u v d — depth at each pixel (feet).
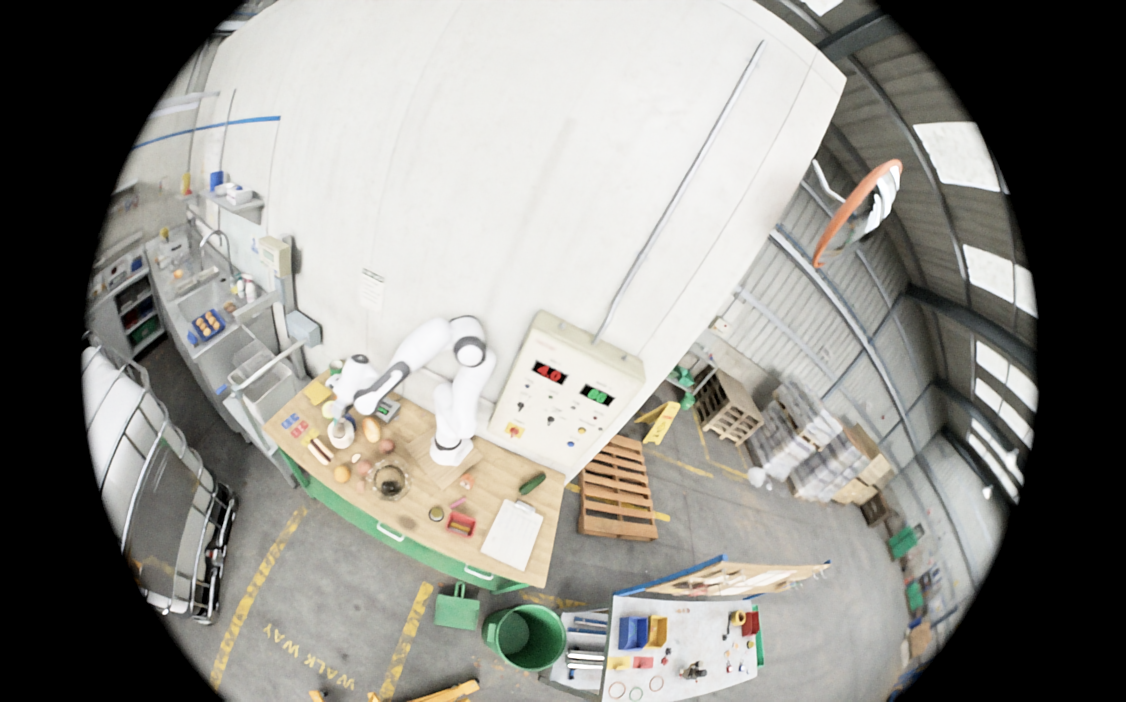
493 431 3.599
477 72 1.728
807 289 12.392
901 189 4.867
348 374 2.434
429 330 2.496
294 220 2.796
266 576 2.172
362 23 1.076
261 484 3.404
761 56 1.107
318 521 3.792
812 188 9.285
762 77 1.264
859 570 8.551
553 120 1.994
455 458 3.829
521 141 2.144
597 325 3.086
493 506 3.618
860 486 13.235
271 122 1.738
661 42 1.334
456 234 2.751
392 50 1.465
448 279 3.060
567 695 2.962
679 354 3.100
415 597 3.752
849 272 10.902
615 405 3.019
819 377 15.129
